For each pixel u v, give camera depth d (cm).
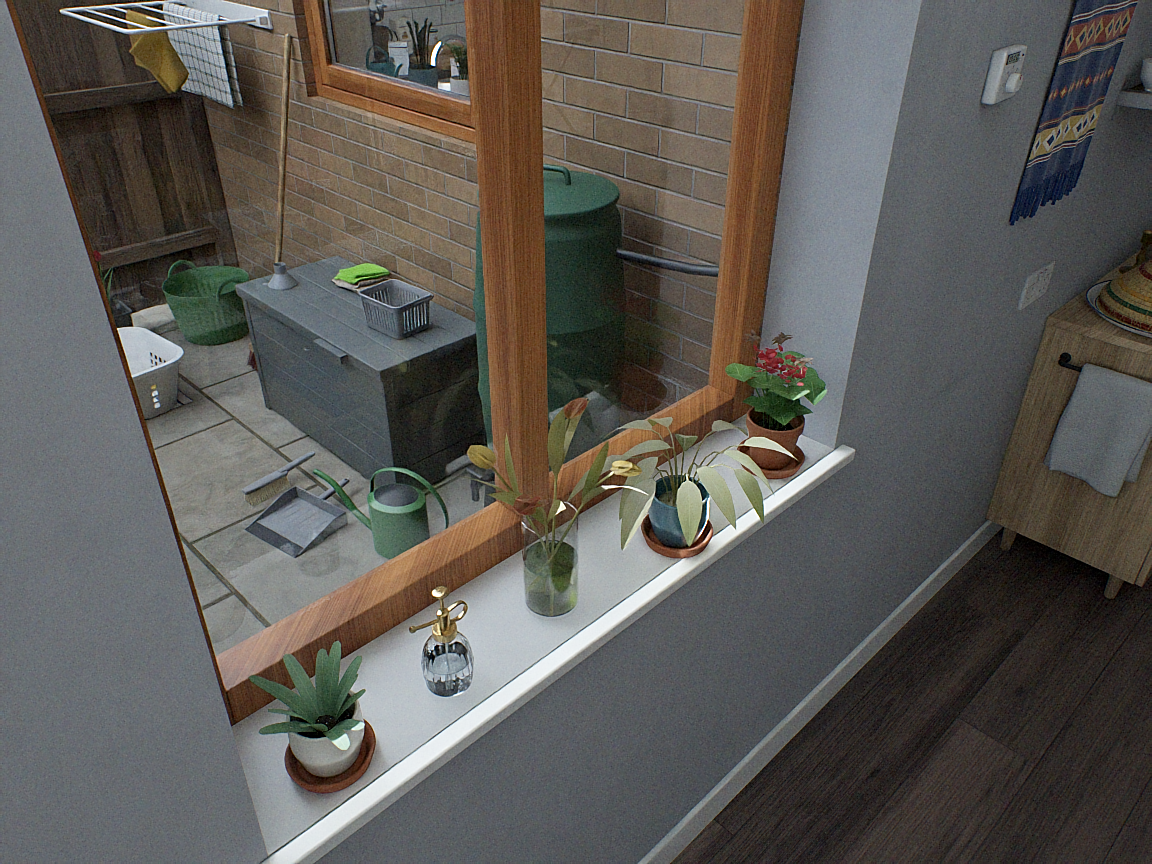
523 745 134.8
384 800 110.4
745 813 204.5
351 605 129.5
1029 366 246.9
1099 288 251.2
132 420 72.2
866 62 142.1
